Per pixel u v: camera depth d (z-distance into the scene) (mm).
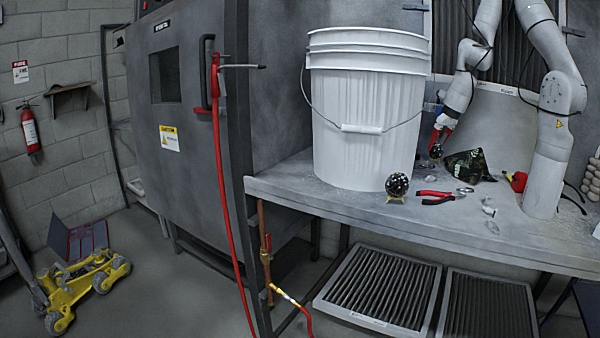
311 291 1167
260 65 442
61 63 1286
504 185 617
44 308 823
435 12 690
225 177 868
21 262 693
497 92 666
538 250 319
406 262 1278
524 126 646
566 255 289
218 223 983
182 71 828
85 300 1027
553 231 392
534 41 420
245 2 494
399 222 450
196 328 1038
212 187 927
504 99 660
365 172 583
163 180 1133
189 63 797
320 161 648
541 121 417
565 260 291
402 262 1273
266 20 600
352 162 583
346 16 839
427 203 531
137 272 1334
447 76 744
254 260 718
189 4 718
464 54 578
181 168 1006
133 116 1140
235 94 551
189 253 1570
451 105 655
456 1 640
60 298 857
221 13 665
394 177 515
